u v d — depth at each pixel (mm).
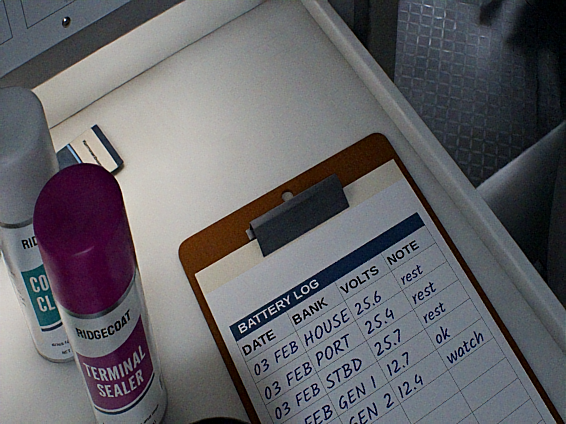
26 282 650
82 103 869
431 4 2254
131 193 815
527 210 1888
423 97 2078
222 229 785
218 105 869
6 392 706
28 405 700
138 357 619
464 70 2123
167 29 885
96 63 852
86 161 821
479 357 706
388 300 739
